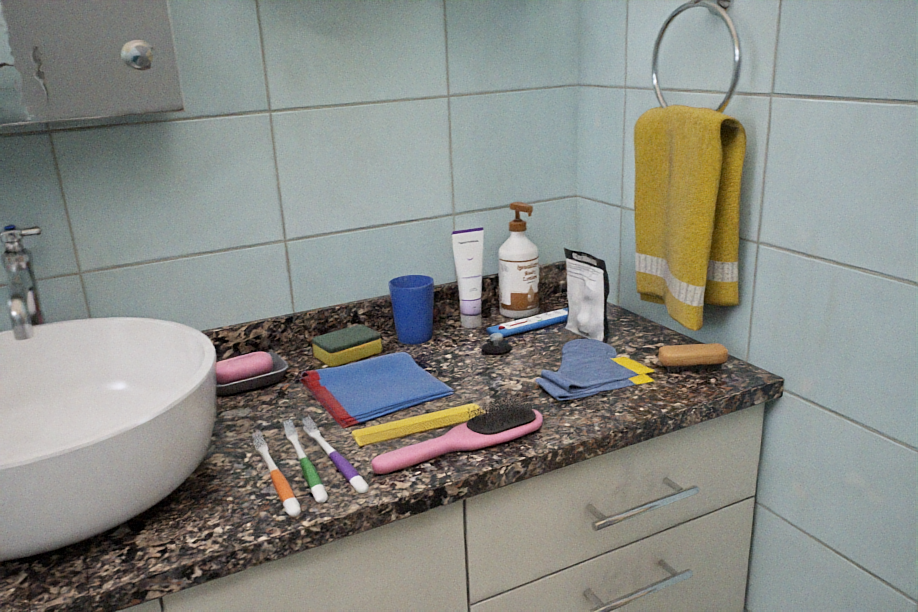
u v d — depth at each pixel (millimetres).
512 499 947
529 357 1192
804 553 1112
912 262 883
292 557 830
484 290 1397
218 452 959
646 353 1185
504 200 1380
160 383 1019
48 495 702
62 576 746
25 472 683
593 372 1108
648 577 1105
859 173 921
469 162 1327
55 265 1086
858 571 1032
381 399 1060
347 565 866
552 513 984
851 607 1054
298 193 1210
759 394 1067
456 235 1278
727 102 1023
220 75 1110
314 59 1162
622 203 1331
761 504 1170
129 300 1143
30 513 701
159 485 790
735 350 1158
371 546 873
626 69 1257
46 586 733
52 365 1026
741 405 1057
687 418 1016
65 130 1043
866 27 879
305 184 1211
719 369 1118
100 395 1036
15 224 1049
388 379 1126
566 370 1123
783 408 1095
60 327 1021
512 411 979
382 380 1124
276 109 1159
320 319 1271
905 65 847
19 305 891
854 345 972
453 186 1327
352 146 1227
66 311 1109
